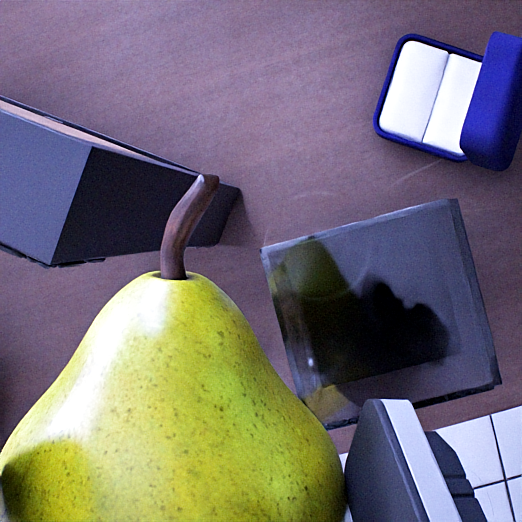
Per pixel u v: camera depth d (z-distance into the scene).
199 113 0.364
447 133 0.336
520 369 0.348
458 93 0.334
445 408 0.354
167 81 0.366
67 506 0.107
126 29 0.368
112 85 0.370
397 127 0.340
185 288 0.121
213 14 0.360
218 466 0.108
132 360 0.114
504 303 0.347
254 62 0.359
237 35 0.359
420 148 0.339
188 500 0.105
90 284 0.378
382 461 0.114
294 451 0.117
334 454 0.129
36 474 0.113
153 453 0.108
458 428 1.077
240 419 0.114
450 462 0.115
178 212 0.121
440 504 0.101
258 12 0.357
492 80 0.282
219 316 0.120
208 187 0.117
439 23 0.344
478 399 0.352
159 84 0.367
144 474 0.106
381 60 0.350
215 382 0.114
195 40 0.363
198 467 0.107
